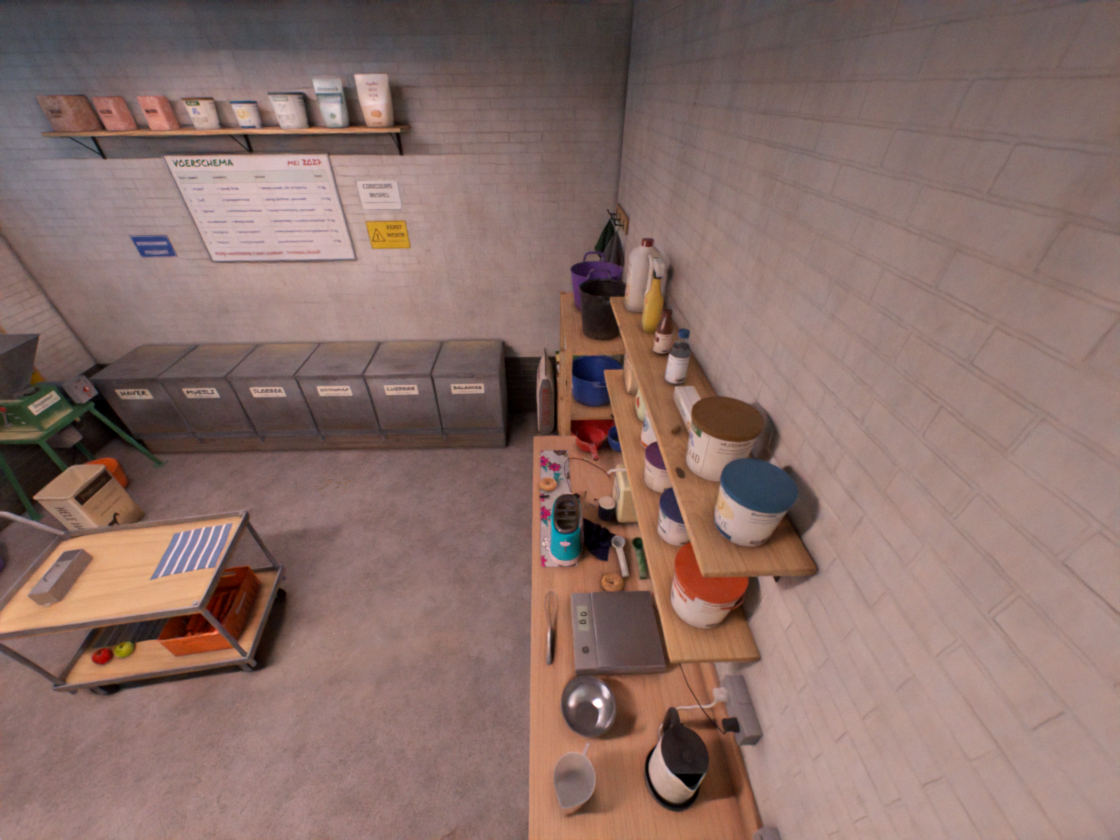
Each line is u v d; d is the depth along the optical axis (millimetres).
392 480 3602
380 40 2617
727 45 1298
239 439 3812
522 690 2340
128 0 2494
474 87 2761
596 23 2585
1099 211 442
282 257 3376
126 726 2225
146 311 3638
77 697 2334
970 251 575
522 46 2644
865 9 751
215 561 2149
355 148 2953
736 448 1020
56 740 2180
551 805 1272
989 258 551
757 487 896
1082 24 453
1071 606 471
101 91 2745
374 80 2621
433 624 2632
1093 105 445
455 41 2625
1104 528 442
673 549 1421
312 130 2673
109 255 3357
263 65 2679
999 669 547
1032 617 509
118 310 3629
